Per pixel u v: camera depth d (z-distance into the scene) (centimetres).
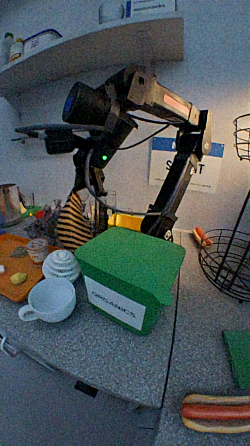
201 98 44.9
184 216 65.8
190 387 17.4
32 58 37.8
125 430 49.9
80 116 18.5
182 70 42.4
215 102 43.9
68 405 59.1
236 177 52.1
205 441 10.5
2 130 79.3
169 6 23.3
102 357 22.2
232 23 28.5
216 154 51.3
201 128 33.8
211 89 42.3
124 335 26.2
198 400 13.9
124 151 62.9
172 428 12.5
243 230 58.7
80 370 19.8
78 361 21.1
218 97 42.8
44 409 54.9
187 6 29.9
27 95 64.6
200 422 11.6
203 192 59.0
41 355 21.1
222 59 36.1
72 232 36.5
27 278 37.3
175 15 22.1
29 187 89.8
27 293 31.4
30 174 85.4
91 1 36.2
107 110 19.1
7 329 24.0
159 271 22.2
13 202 63.2
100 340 25.0
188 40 36.5
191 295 35.3
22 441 38.1
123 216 58.8
